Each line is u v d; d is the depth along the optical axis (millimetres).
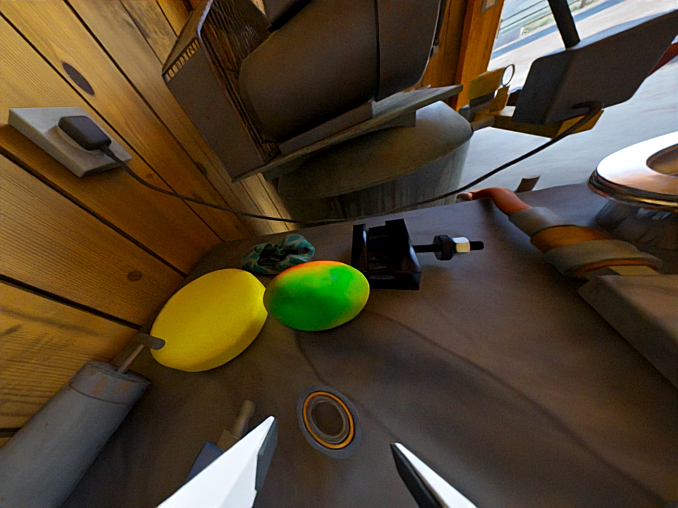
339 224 266
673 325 70
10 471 104
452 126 291
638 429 67
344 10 179
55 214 226
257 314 166
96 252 255
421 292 139
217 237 459
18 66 216
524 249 134
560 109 213
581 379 80
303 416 106
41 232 214
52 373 206
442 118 290
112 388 138
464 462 76
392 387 103
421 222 200
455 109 1990
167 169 368
